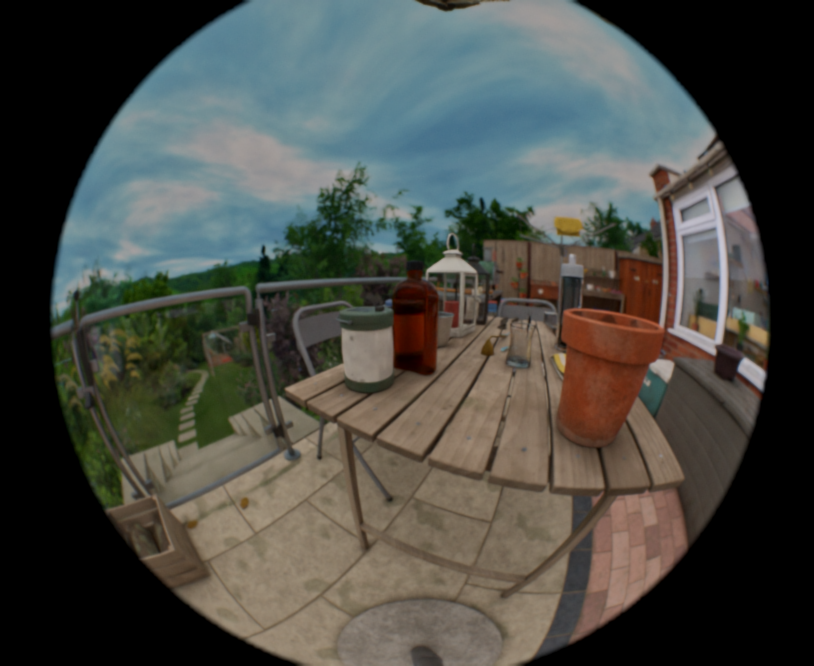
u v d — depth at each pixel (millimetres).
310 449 1031
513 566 374
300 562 381
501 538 516
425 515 676
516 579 237
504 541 498
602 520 408
